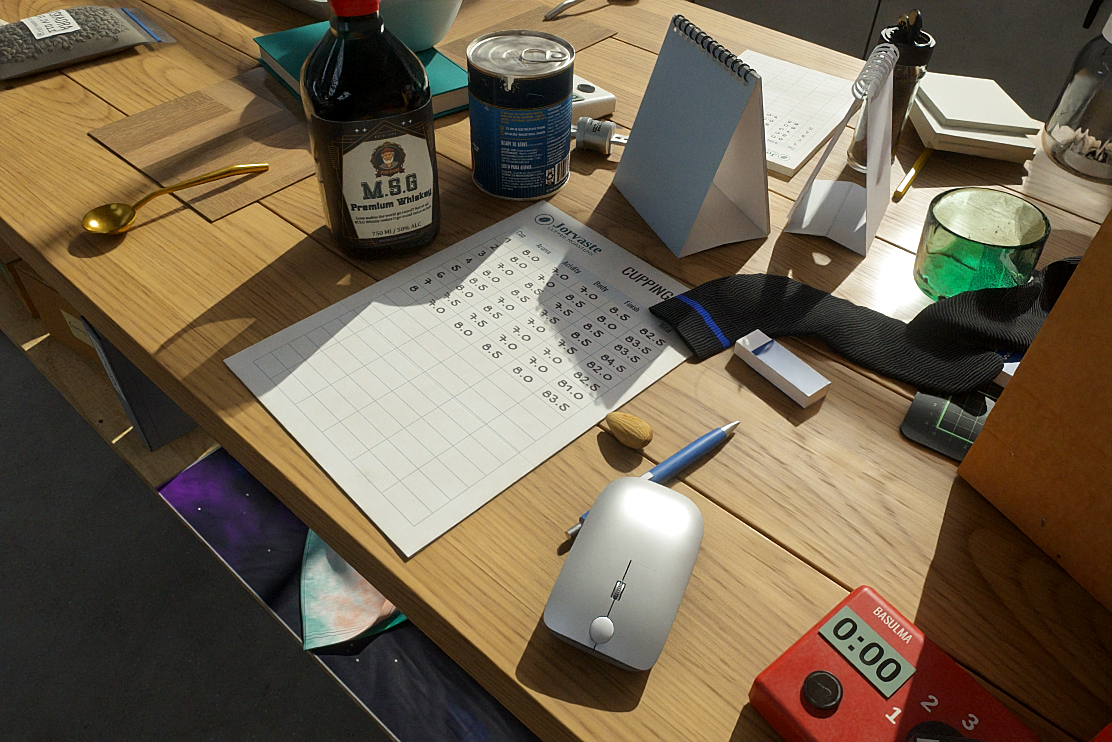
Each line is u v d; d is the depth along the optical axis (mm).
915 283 644
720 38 972
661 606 413
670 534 436
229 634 1397
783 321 601
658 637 406
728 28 994
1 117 796
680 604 439
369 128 562
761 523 478
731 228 687
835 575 454
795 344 589
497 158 686
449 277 631
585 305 611
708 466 507
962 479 505
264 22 971
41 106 813
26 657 1354
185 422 1325
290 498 507
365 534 465
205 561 1497
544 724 407
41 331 1502
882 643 392
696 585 448
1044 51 1796
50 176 721
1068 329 404
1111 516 418
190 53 906
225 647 1380
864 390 558
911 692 377
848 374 569
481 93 656
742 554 463
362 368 558
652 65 913
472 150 709
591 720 394
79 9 916
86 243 652
